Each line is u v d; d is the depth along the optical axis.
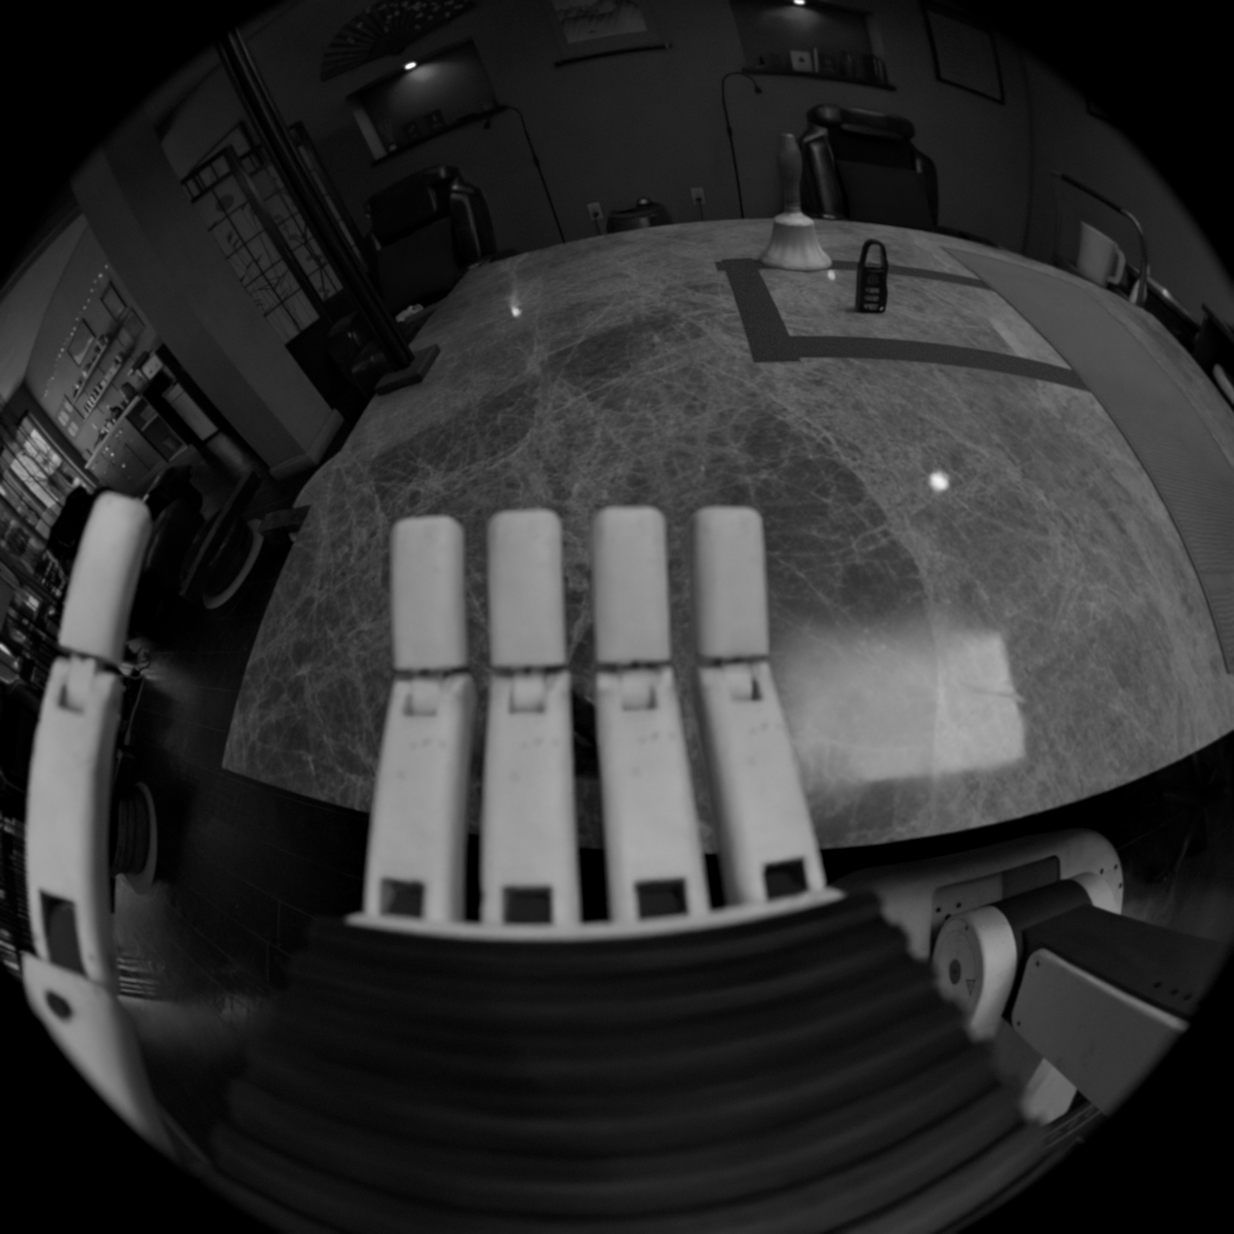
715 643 0.088
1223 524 0.128
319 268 1.704
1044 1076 0.140
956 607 0.189
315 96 0.896
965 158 1.089
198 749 1.203
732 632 0.087
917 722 0.171
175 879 0.965
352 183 1.587
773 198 1.778
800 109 1.205
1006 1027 0.259
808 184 1.297
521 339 0.397
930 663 0.181
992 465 0.220
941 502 0.217
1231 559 0.116
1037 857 0.344
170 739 1.272
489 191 1.820
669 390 0.305
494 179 1.750
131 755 1.075
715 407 0.287
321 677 0.256
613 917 0.061
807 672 0.195
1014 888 0.415
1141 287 0.408
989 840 0.645
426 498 0.308
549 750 0.077
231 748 0.249
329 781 0.221
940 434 0.239
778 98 1.171
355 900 0.865
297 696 0.254
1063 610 0.170
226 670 1.338
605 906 0.781
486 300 0.485
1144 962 0.080
